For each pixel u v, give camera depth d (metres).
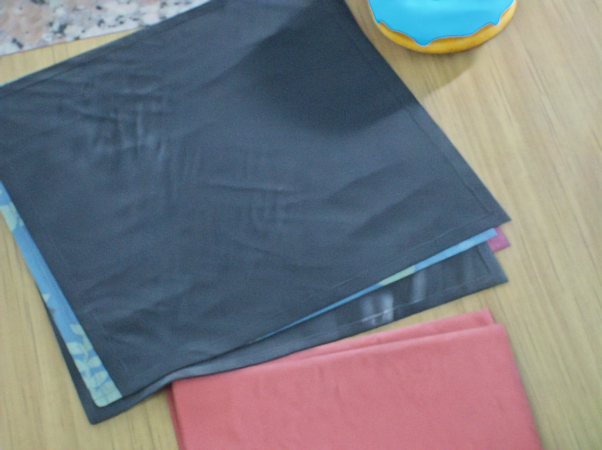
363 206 0.900
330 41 0.978
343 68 0.964
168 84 0.959
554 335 0.849
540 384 0.831
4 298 0.874
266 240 0.887
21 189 0.915
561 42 0.978
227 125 0.938
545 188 0.909
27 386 0.839
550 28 0.986
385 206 0.899
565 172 0.916
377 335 0.848
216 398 0.825
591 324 0.852
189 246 0.886
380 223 0.892
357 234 0.888
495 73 0.964
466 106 0.949
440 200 0.901
